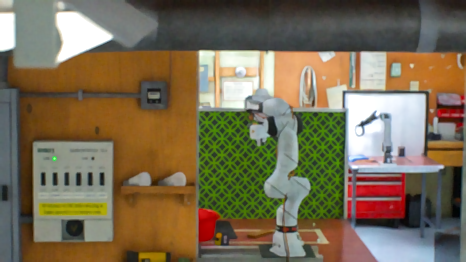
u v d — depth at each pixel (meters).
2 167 3.953
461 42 2.858
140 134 4.067
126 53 4.030
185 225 4.116
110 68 4.032
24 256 4.087
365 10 2.827
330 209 6.642
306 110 6.548
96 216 4.002
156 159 4.081
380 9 2.831
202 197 6.592
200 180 6.580
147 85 4.010
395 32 2.830
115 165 4.073
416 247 9.508
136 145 4.070
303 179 5.527
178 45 2.821
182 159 4.088
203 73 10.532
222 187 6.592
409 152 9.884
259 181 6.600
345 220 6.618
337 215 6.649
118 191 4.084
